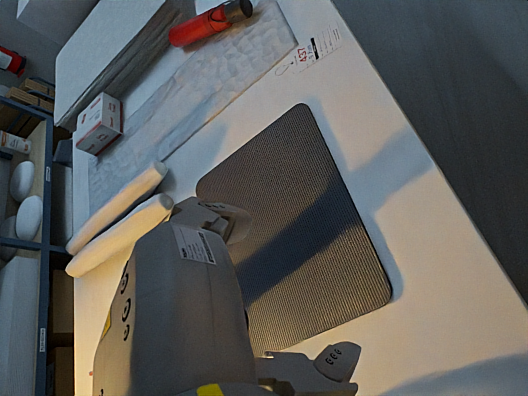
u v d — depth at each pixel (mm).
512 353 395
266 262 618
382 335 480
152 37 987
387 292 487
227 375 107
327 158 600
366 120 580
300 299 562
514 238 1177
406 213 504
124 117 1064
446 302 446
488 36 1396
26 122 2688
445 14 1527
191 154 826
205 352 110
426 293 462
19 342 1743
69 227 2273
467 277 439
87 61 1114
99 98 1044
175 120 896
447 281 451
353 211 548
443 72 1466
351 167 574
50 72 3097
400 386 451
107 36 1072
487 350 409
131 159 972
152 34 980
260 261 627
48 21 1277
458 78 1423
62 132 2852
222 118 795
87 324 897
